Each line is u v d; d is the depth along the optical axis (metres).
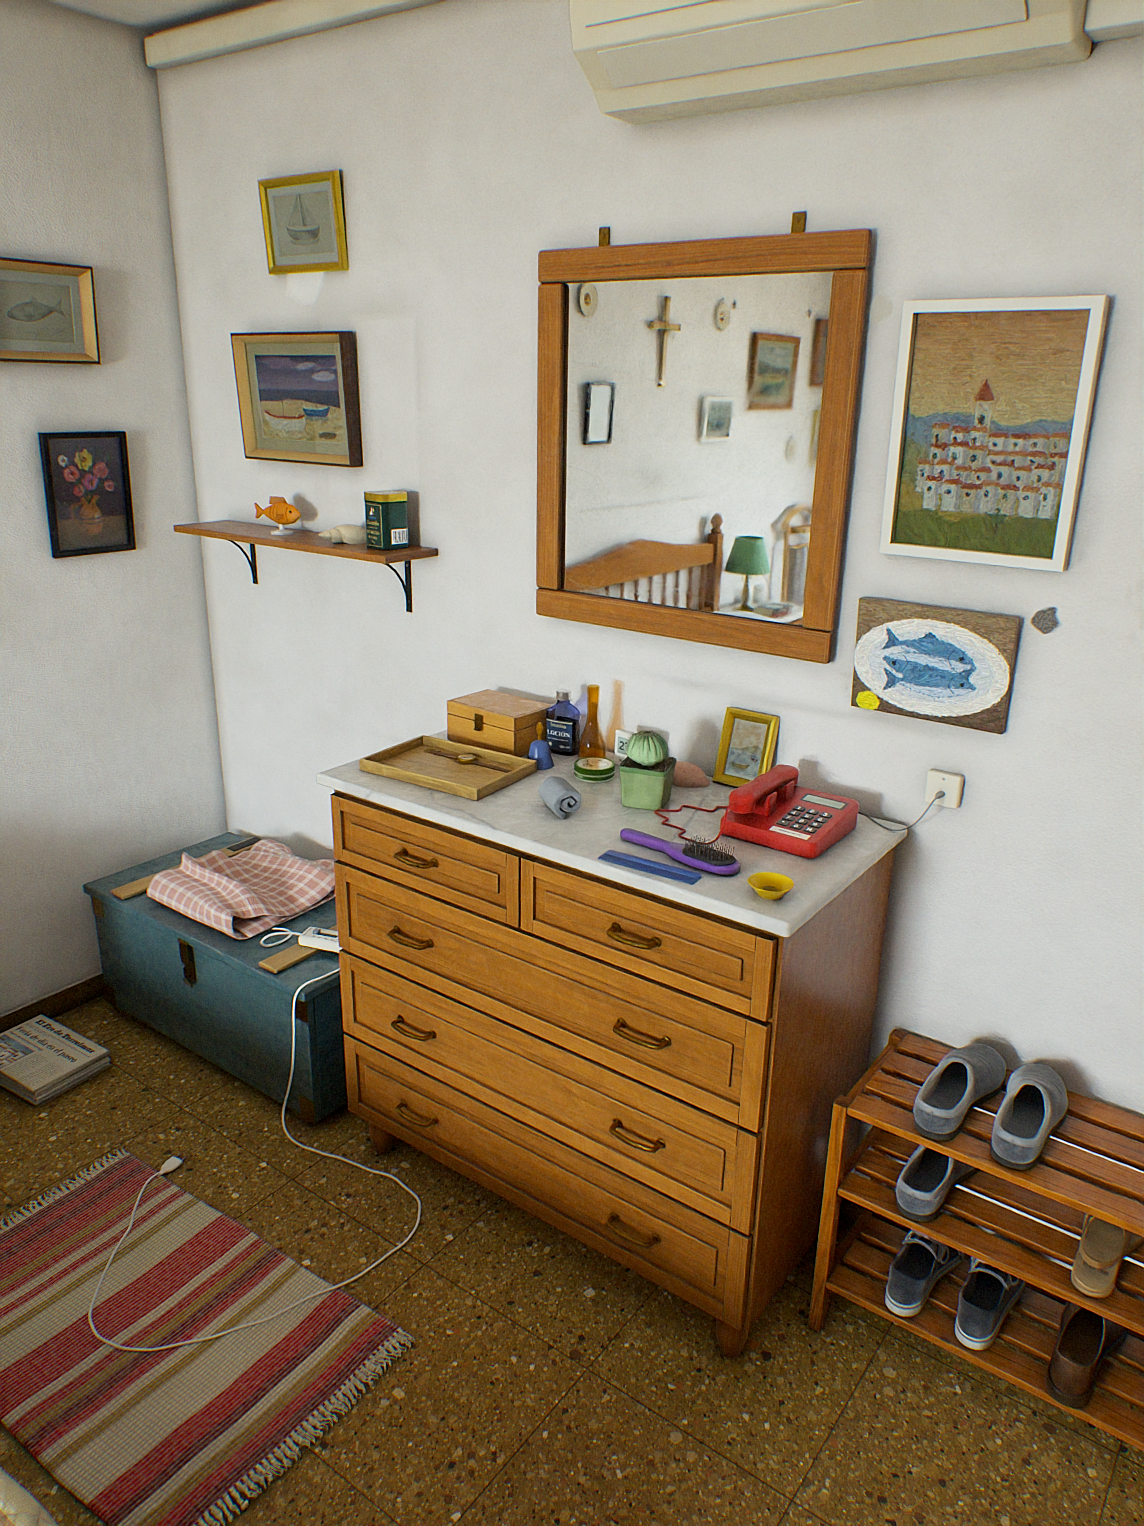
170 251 2.771
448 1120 2.203
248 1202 2.299
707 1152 1.806
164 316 2.794
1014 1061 1.971
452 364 2.334
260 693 3.033
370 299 2.425
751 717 2.094
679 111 1.851
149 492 2.862
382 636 2.679
